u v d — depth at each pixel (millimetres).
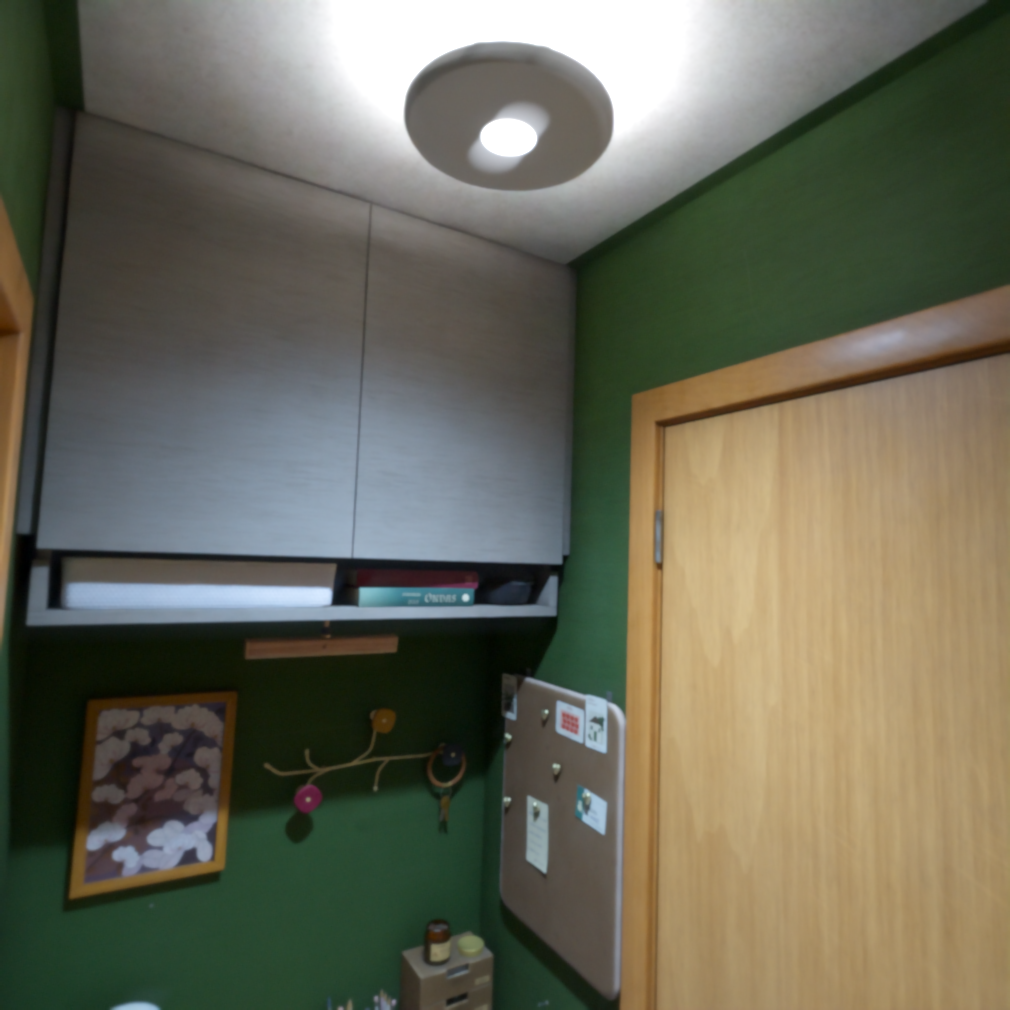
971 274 734
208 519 987
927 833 734
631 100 877
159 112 932
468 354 1232
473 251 1249
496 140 795
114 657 1195
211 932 1253
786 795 887
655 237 1186
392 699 1462
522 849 1370
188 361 984
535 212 1166
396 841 1450
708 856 991
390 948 1431
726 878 960
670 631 1090
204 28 779
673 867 1049
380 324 1144
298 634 1365
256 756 1311
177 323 979
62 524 893
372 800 1427
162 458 959
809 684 869
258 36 789
